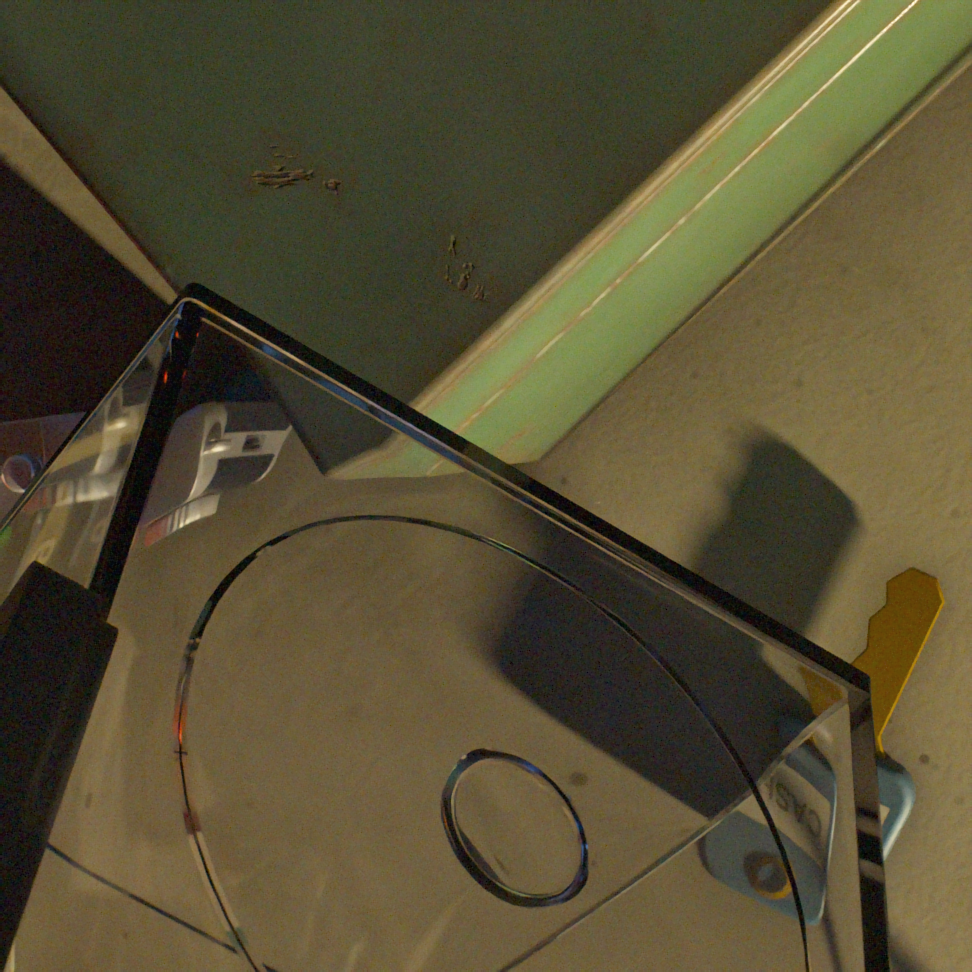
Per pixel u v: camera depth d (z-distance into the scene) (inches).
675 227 9.88
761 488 12.37
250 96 9.35
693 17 8.84
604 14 8.94
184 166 9.44
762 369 12.37
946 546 12.10
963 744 12.07
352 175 9.23
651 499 12.54
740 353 12.40
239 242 9.37
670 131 8.86
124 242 13.43
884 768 11.93
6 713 4.94
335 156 9.25
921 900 12.14
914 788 12.03
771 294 12.36
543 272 9.01
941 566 12.10
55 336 13.56
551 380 10.73
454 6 9.11
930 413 12.12
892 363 12.17
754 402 12.38
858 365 12.22
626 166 8.91
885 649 12.01
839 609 12.26
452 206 9.11
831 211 12.26
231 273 9.38
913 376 12.14
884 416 12.19
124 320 13.43
